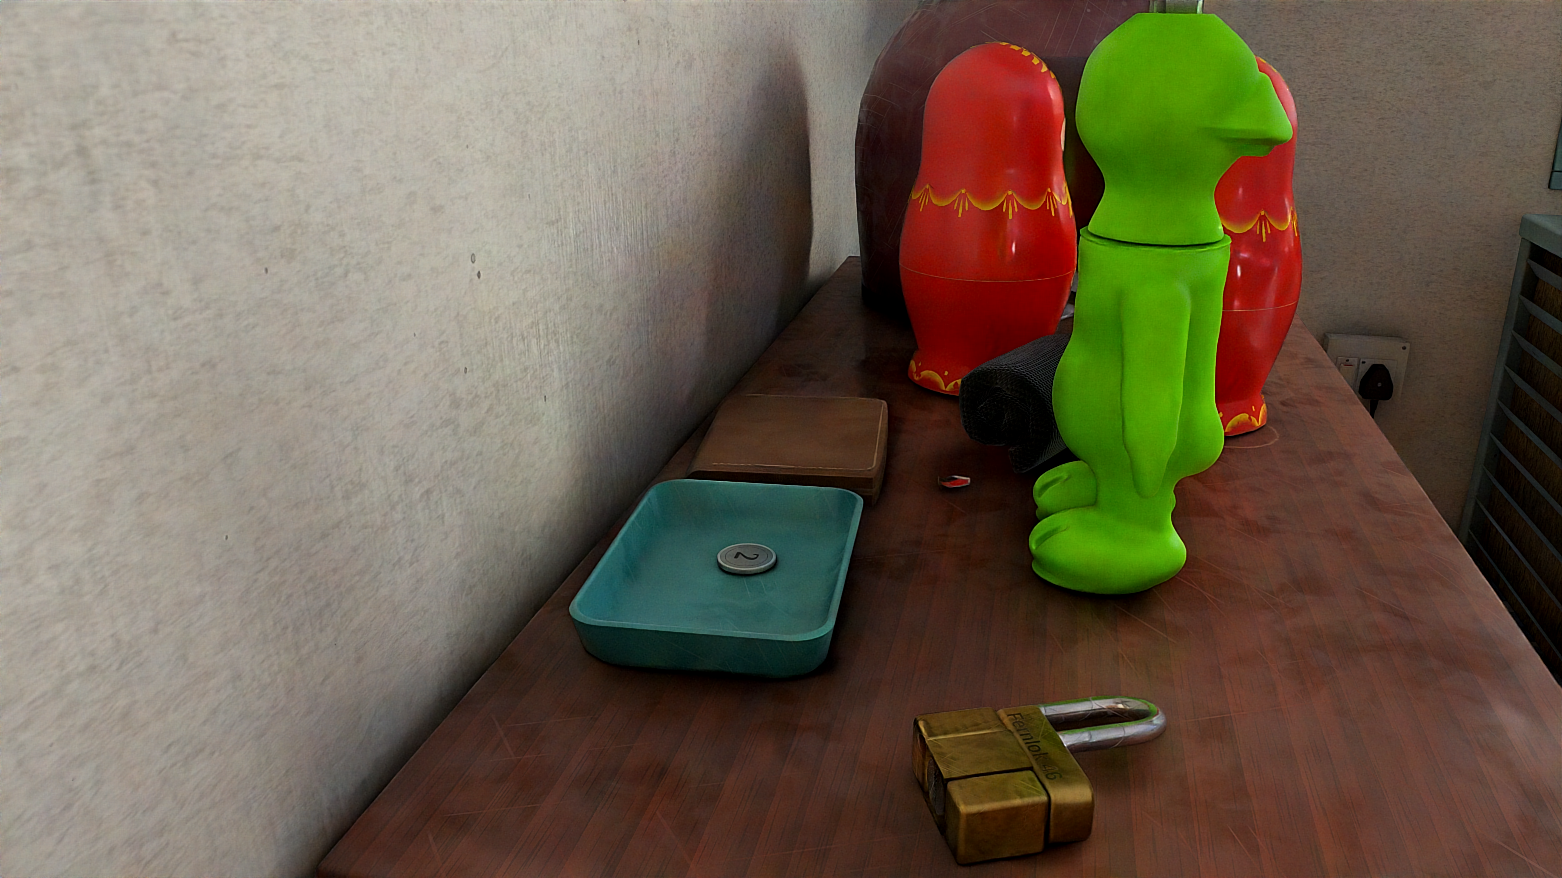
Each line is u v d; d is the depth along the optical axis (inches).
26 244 8.74
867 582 18.38
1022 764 12.67
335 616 13.26
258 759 12.03
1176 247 16.27
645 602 17.58
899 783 13.61
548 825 12.94
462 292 15.63
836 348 30.78
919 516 20.72
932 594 17.99
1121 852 12.42
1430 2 55.30
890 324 33.03
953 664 16.07
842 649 16.48
